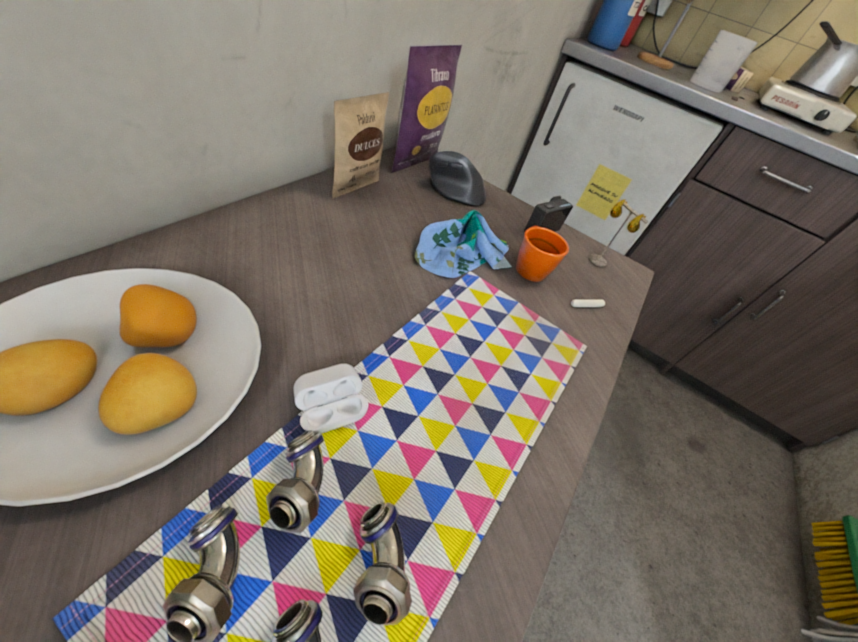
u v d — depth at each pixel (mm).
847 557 1005
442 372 363
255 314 362
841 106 1006
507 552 273
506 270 508
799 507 1250
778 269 1116
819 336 1149
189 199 425
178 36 332
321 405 296
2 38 253
